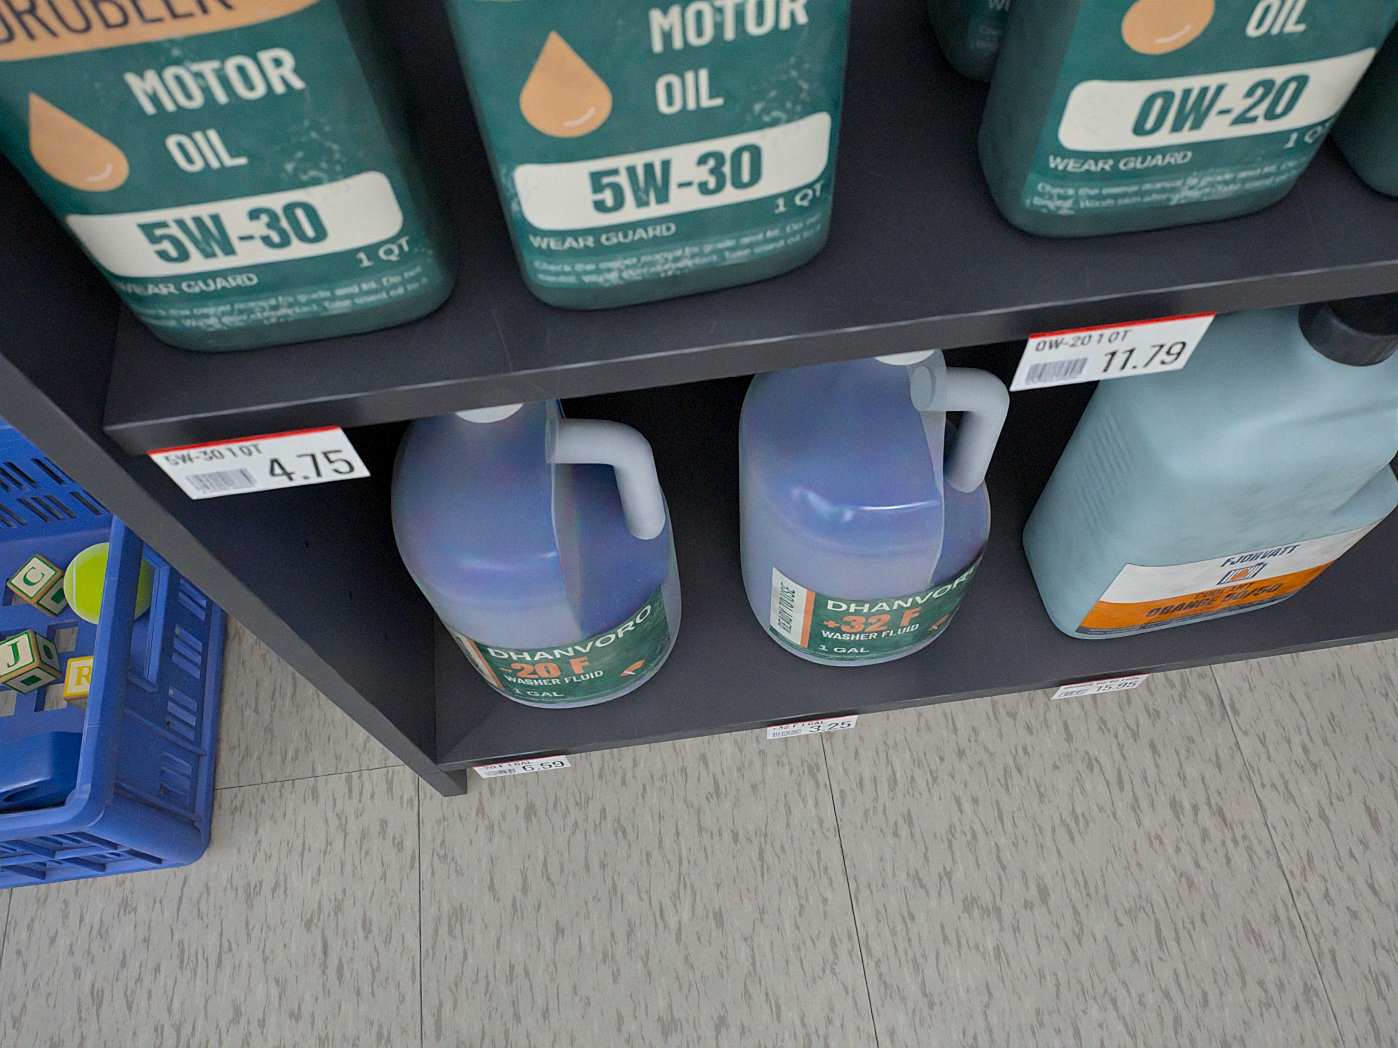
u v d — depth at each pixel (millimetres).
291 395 339
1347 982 699
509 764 711
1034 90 310
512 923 740
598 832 766
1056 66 296
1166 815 754
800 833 760
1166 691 795
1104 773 770
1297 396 510
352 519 593
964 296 346
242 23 242
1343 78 303
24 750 736
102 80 249
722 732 720
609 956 728
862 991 711
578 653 622
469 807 779
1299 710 784
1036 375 362
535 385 346
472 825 773
